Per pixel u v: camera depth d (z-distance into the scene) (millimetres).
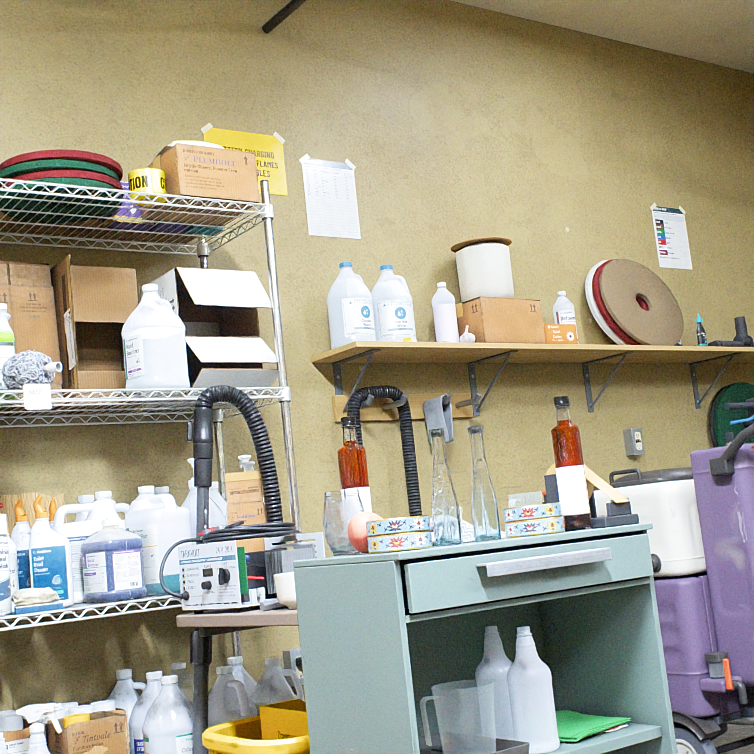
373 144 4120
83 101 3489
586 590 2235
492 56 4553
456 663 2450
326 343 3849
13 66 3378
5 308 2931
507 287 4056
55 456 3244
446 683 2212
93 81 3520
